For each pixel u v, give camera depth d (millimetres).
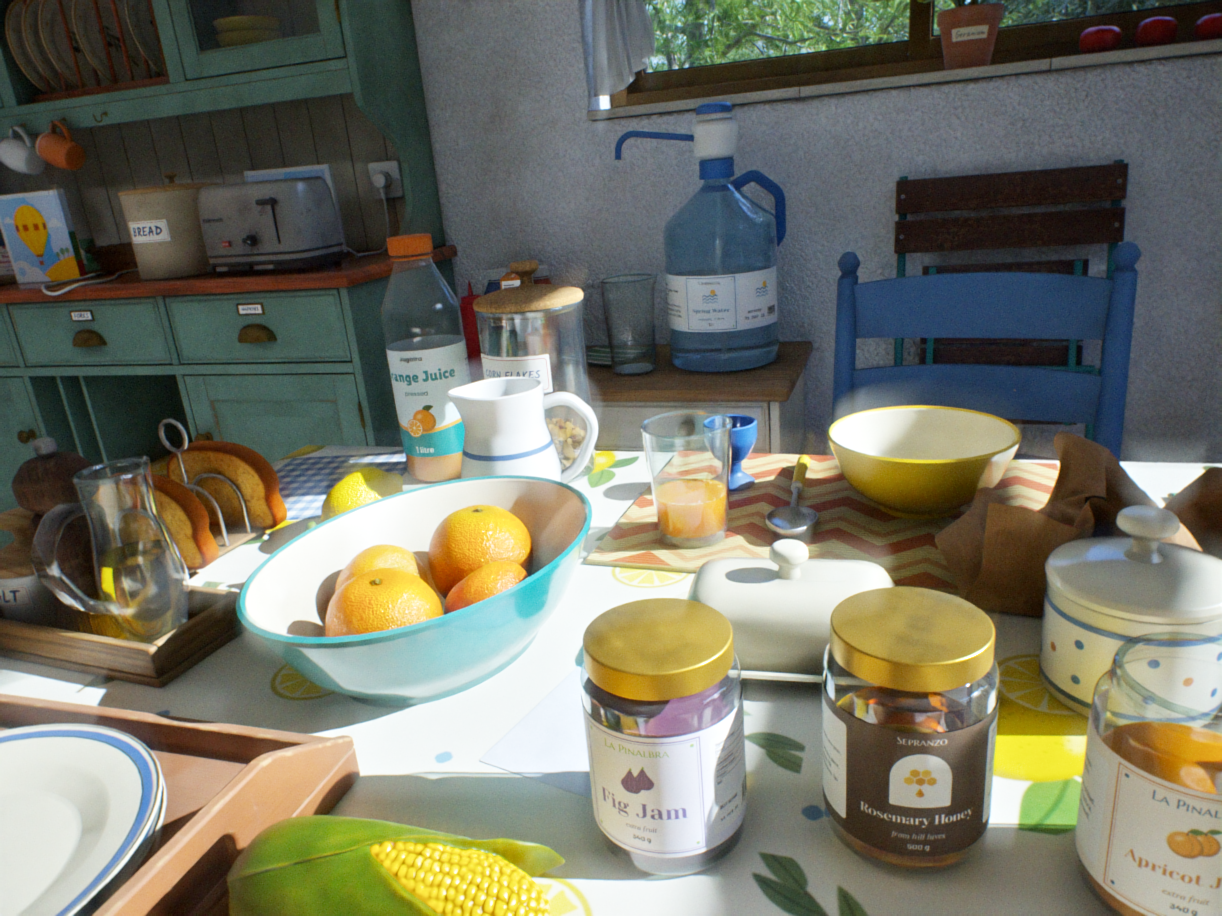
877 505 771
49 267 2263
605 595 668
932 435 803
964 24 1763
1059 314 1142
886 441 810
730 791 398
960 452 786
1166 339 1829
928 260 1920
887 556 678
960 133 1817
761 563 571
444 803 465
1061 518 608
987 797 388
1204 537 625
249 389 2025
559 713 530
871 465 701
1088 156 1761
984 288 1175
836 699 520
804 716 507
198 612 678
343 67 1887
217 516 798
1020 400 1186
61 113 2157
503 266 2240
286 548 610
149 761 462
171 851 364
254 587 562
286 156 2298
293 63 1921
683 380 1807
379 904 338
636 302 2162
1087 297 1119
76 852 419
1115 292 1097
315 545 633
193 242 2024
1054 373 1154
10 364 2239
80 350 2148
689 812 388
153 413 2412
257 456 812
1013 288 1159
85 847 418
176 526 745
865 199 1918
